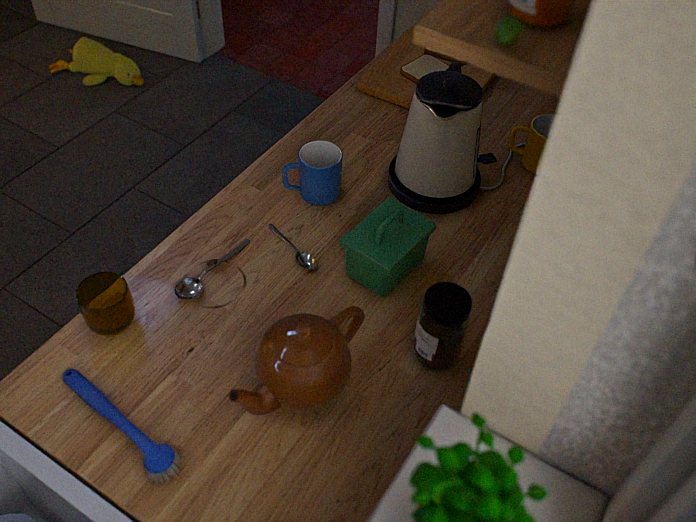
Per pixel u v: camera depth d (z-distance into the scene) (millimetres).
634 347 622
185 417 1013
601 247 572
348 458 980
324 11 3566
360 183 1362
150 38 3206
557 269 615
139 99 3015
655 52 449
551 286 632
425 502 580
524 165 1405
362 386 1058
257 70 3200
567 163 539
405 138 1270
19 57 3190
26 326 2206
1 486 1081
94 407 996
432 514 599
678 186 499
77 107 2961
